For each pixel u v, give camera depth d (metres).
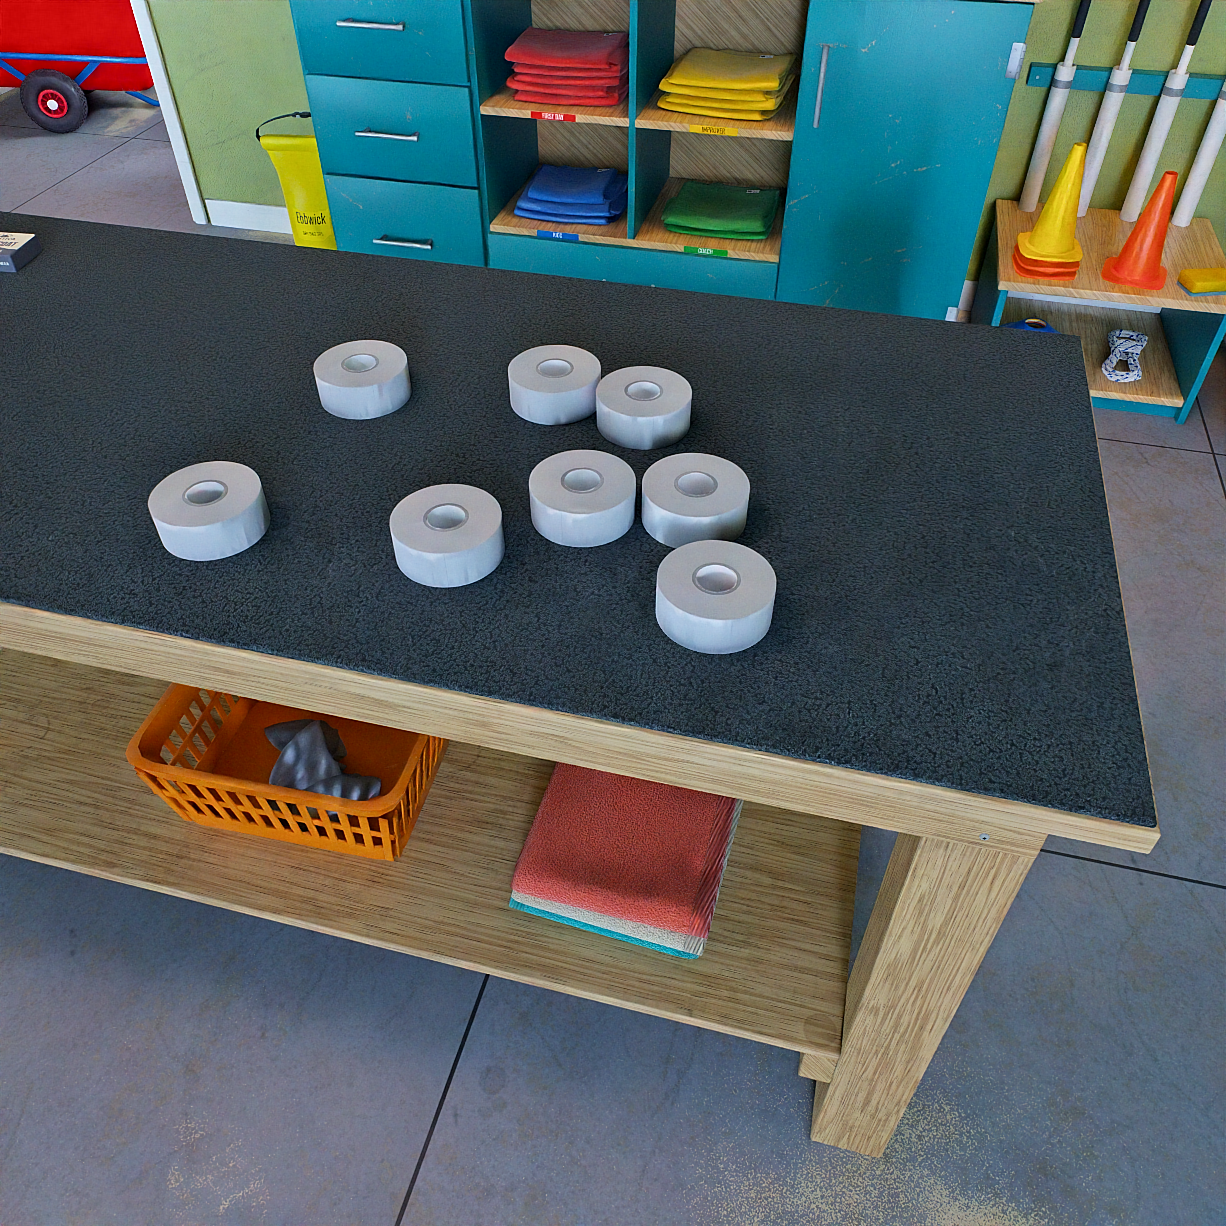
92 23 3.750
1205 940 1.492
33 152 3.795
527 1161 1.278
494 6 2.390
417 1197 1.248
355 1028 1.400
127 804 1.358
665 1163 1.275
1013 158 2.603
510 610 0.848
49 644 0.957
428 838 1.318
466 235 2.618
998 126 2.142
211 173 3.208
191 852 1.304
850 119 2.204
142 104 4.181
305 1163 1.277
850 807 0.822
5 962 1.471
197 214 3.305
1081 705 0.771
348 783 1.329
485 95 2.429
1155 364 2.559
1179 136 2.478
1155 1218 1.230
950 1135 1.298
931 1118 1.313
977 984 1.444
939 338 1.174
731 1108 1.323
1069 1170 1.268
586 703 0.774
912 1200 1.245
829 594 0.861
